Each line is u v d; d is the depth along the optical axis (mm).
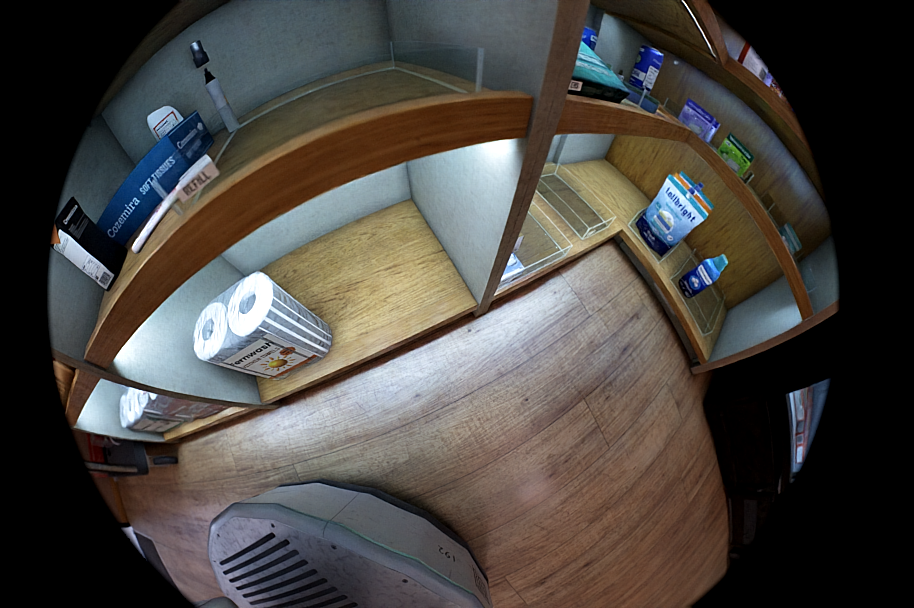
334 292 540
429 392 529
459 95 125
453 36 152
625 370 528
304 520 197
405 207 661
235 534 147
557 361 553
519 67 125
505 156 214
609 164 834
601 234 622
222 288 425
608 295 634
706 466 318
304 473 421
